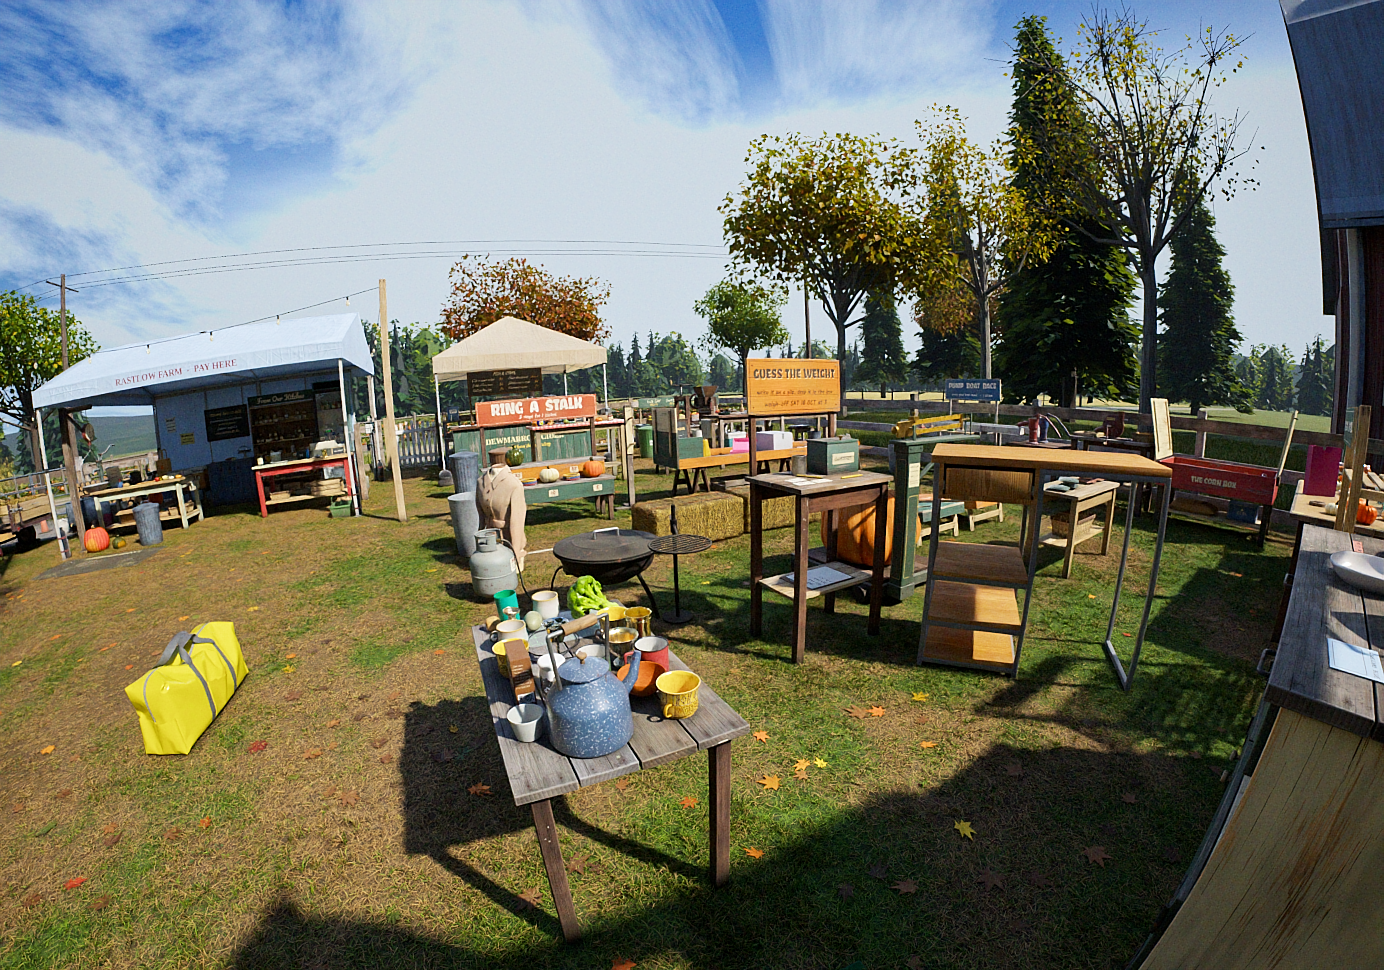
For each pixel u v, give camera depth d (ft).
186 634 6.023
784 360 8.230
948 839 4.108
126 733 5.196
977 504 13.856
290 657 8.090
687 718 3.687
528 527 17.117
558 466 17.559
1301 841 1.140
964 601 7.574
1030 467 6.093
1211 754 4.043
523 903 3.770
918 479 9.163
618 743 3.315
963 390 22.195
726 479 21.343
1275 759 1.334
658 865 4.194
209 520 21.033
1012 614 6.911
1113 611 6.896
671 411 18.426
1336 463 5.733
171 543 16.551
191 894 3.098
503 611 4.994
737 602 10.347
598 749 3.238
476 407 16.652
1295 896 1.095
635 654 3.751
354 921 3.340
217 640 6.679
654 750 3.332
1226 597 7.629
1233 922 1.338
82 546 15.632
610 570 8.880
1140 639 5.548
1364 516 4.159
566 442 30.429
